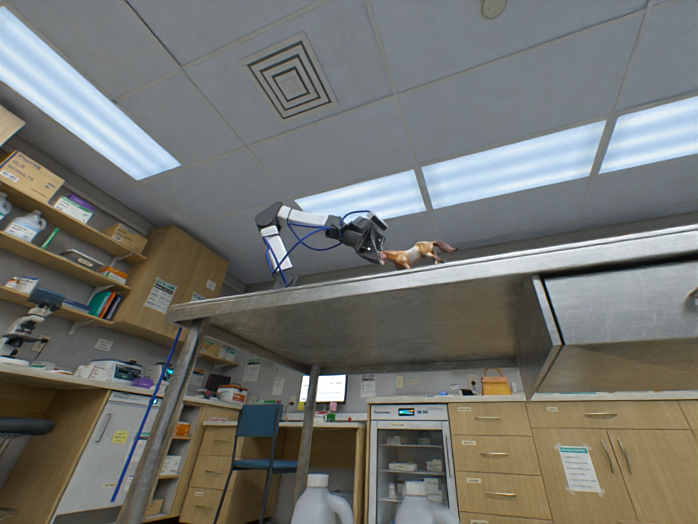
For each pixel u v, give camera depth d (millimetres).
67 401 2131
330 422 2403
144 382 2269
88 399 2068
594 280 478
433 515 516
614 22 1578
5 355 1813
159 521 2263
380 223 1002
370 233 946
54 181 2258
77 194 2567
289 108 2039
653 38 1639
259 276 4119
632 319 432
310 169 2493
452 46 1704
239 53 1768
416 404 2177
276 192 2735
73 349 2378
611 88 1869
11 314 2094
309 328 881
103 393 2048
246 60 1786
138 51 1772
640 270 462
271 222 1035
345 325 849
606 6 1534
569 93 1903
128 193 2805
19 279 2036
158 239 2965
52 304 2072
